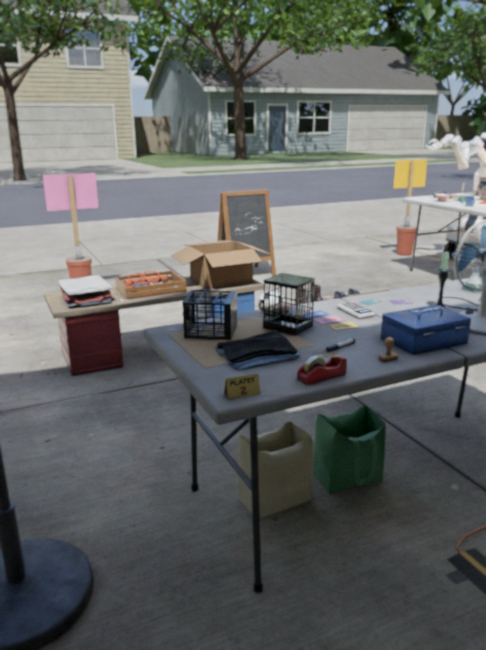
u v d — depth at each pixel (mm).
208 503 2340
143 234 7988
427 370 1830
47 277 5801
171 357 1906
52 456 2681
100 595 1889
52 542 2053
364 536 2146
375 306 2406
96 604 1854
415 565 2004
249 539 2136
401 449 2711
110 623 1783
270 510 2262
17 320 4540
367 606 1836
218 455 2676
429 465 2583
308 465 2290
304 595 1881
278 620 1788
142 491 2420
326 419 2456
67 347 3493
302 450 2238
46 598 1798
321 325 2189
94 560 2041
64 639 1729
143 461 2634
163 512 2288
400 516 2252
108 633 1748
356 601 1856
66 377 3513
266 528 2193
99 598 1877
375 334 2091
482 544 2100
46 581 1857
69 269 5097
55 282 5616
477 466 2572
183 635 1739
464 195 5421
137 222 8954
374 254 6663
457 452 2682
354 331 2123
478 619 1785
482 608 1825
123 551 2082
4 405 3171
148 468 2580
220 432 2874
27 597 1794
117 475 2531
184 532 2176
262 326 2183
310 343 2012
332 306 2412
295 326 2073
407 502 2334
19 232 8221
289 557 2046
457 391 3284
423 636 1728
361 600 1860
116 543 2122
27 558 1958
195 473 2385
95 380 3468
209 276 3777
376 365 1827
